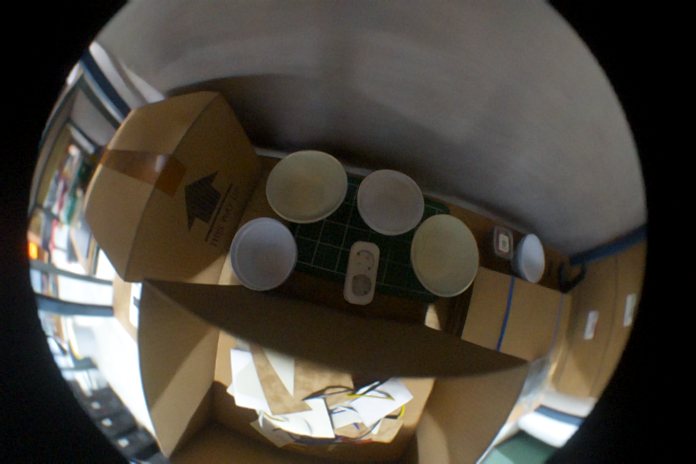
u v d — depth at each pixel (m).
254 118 0.391
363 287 0.358
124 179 0.174
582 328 0.221
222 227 0.352
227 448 0.132
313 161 0.377
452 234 0.351
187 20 0.106
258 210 0.424
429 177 0.446
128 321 0.321
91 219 0.154
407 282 0.383
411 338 0.210
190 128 0.192
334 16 0.146
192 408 0.143
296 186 0.401
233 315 0.134
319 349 0.121
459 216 0.427
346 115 0.338
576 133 0.108
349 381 0.206
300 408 0.180
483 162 0.321
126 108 0.244
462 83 0.190
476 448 0.070
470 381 0.156
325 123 0.373
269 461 0.138
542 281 0.376
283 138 0.453
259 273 0.362
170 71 0.218
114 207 0.161
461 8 0.078
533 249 0.360
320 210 0.387
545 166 0.226
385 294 0.379
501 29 0.073
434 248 0.371
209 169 0.265
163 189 0.182
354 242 0.404
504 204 0.413
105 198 0.166
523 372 0.090
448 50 0.149
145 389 0.075
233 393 0.194
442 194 0.495
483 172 0.348
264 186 0.440
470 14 0.079
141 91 0.249
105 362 0.348
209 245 0.324
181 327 0.157
